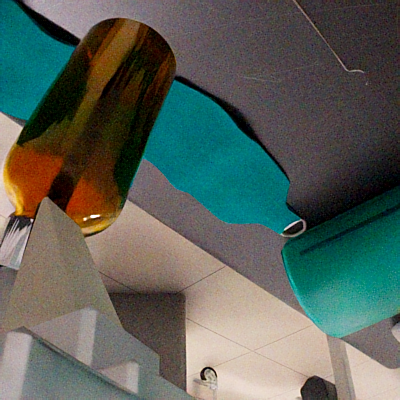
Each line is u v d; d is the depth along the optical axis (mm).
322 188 526
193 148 465
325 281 534
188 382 2295
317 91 433
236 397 2477
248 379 2283
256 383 2328
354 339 808
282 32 388
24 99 415
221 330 1884
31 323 74
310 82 426
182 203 539
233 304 1736
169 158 479
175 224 566
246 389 2388
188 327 1861
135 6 368
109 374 54
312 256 545
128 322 1558
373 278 512
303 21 380
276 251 607
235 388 2372
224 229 573
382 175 511
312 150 486
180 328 1549
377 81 422
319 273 538
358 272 516
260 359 2106
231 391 2404
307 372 2250
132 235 1436
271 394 2462
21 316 77
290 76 421
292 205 545
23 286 84
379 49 397
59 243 88
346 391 1121
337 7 369
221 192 520
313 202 542
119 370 54
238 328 1875
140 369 54
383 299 525
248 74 419
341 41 393
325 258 535
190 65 411
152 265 1549
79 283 81
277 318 1824
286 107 446
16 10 357
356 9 369
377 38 389
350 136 472
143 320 1566
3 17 361
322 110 449
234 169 496
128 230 1419
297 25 383
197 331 1887
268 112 451
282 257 578
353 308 538
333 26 382
